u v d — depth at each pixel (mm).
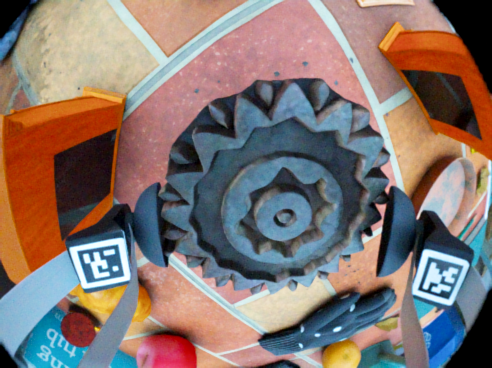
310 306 237
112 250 62
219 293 223
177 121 145
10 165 51
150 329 268
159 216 114
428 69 85
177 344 232
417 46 79
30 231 71
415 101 130
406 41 91
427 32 69
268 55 125
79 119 91
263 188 83
